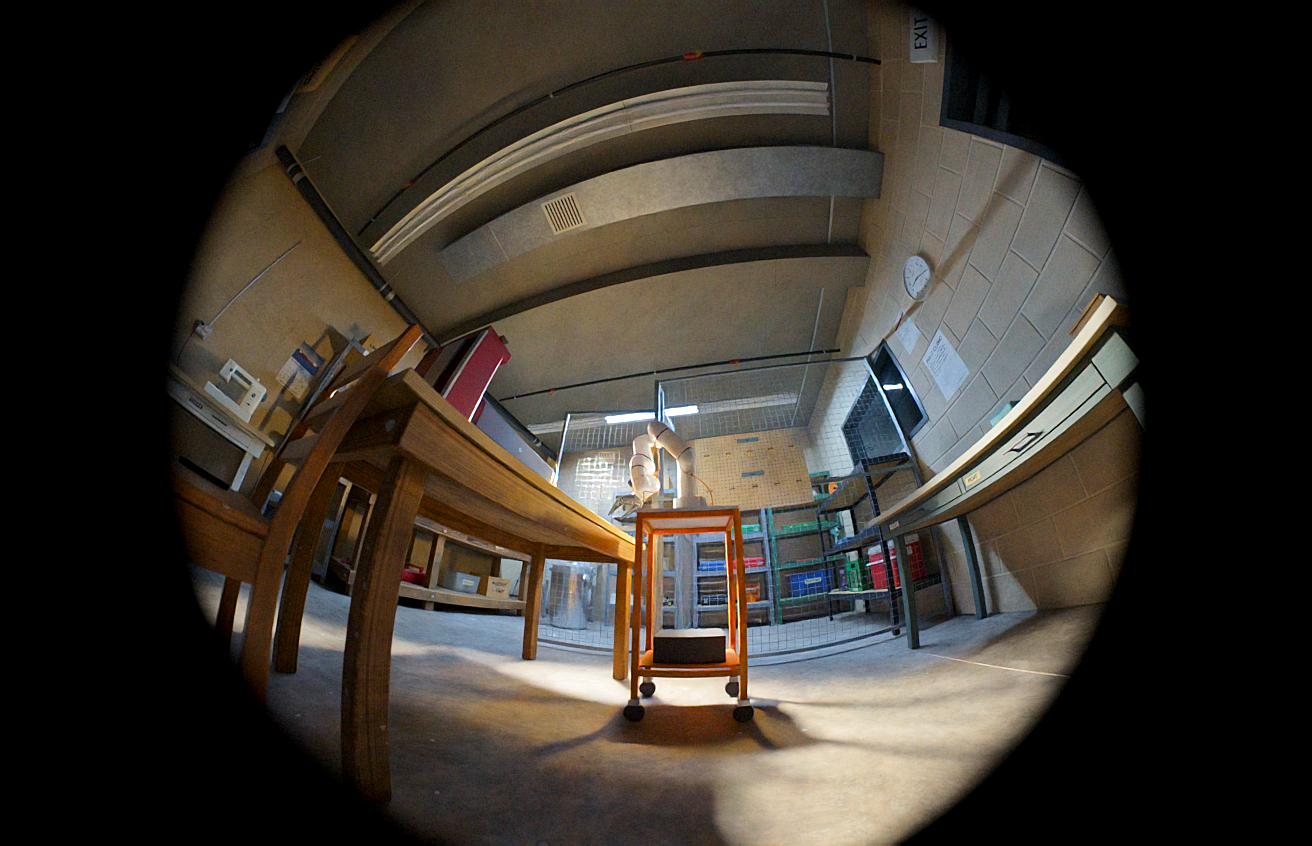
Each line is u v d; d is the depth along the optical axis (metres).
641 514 1.036
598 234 1.976
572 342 2.953
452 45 0.553
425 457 0.392
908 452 1.599
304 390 1.260
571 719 0.581
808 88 0.809
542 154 1.248
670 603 3.034
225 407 0.457
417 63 0.564
